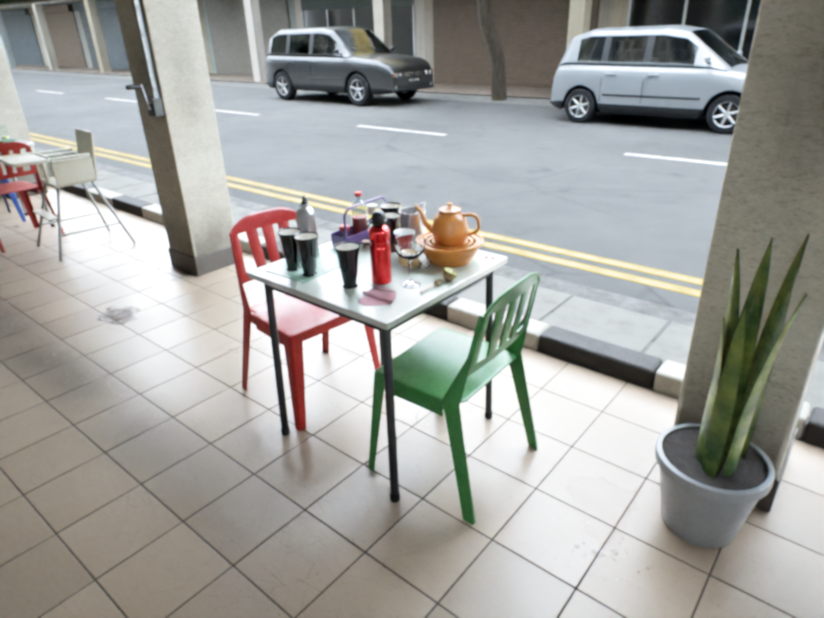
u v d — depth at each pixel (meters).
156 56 3.503
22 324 3.466
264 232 2.605
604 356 2.799
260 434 2.460
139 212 5.487
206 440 2.435
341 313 1.924
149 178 6.986
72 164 4.382
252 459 2.317
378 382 2.074
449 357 2.159
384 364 1.861
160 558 1.888
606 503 2.060
